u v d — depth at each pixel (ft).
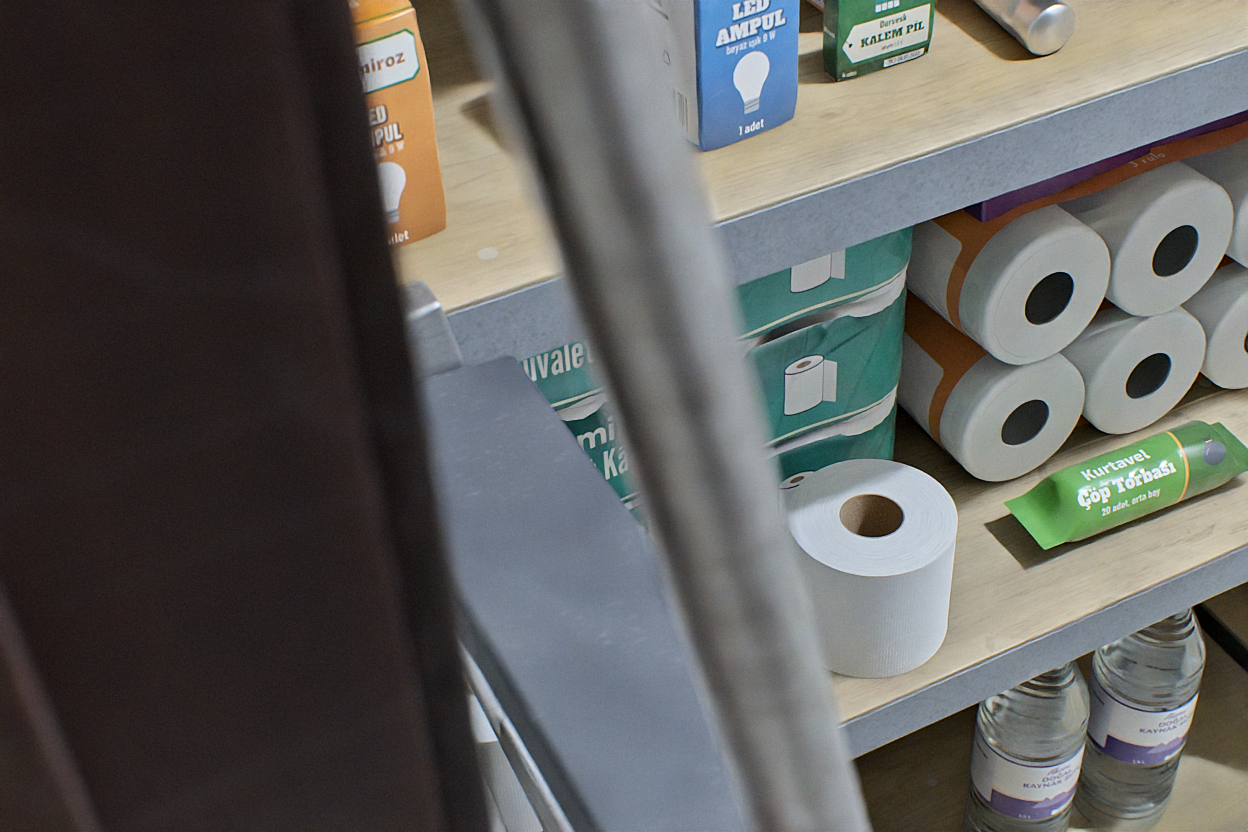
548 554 2.158
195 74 0.566
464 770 0.886
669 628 2.062
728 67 2.816
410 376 0.723
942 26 3.184
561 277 0.768
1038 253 3.820
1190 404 4.457
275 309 0.632
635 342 0.762
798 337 3.740
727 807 1.856
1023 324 3.923
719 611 0.899
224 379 0.640
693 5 2.728
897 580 3.630
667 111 0.698
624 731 1.936
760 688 0.949
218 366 0.635
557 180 0.705
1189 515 4.154
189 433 0.647
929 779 5.312
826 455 3.980
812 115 2.974
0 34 0.529
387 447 0.738
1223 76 3.086
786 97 2.921
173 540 0.672
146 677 0.707
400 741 0.800
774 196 2.793
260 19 0.565
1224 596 5.814
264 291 0.626
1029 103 2.966
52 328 0.595
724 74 2.820
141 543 0.666
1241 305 4.267
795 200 2.795
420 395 0.734
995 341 3.910
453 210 2.812
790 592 0.915
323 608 0.729
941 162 2.893
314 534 0.703
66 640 0.677
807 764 1.007
